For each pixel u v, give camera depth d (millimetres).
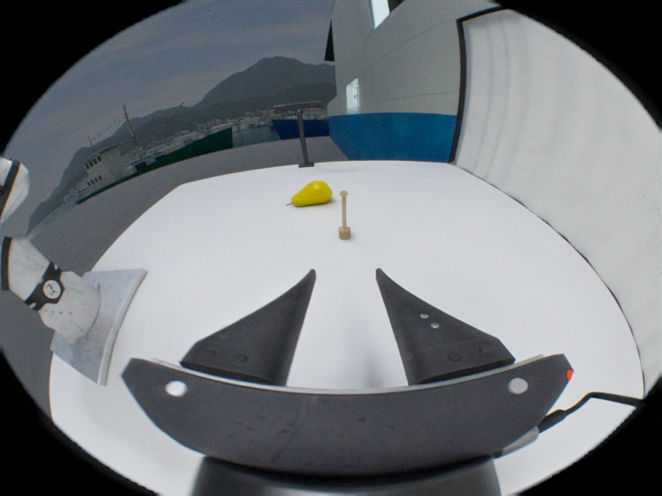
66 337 123
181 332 208
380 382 165
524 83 206
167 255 337
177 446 68
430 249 321
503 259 292
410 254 313
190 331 211
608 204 177
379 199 468
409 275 279
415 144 1128
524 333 182
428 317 70
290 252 328
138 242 386
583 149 186
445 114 706
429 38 349
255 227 394
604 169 154
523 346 167
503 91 305
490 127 466
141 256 339
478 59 260
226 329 64
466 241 334
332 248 332
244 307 245
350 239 349
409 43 503
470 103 477
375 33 672
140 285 272
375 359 187
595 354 108
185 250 347
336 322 227
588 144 163
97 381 95
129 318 214
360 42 1032
